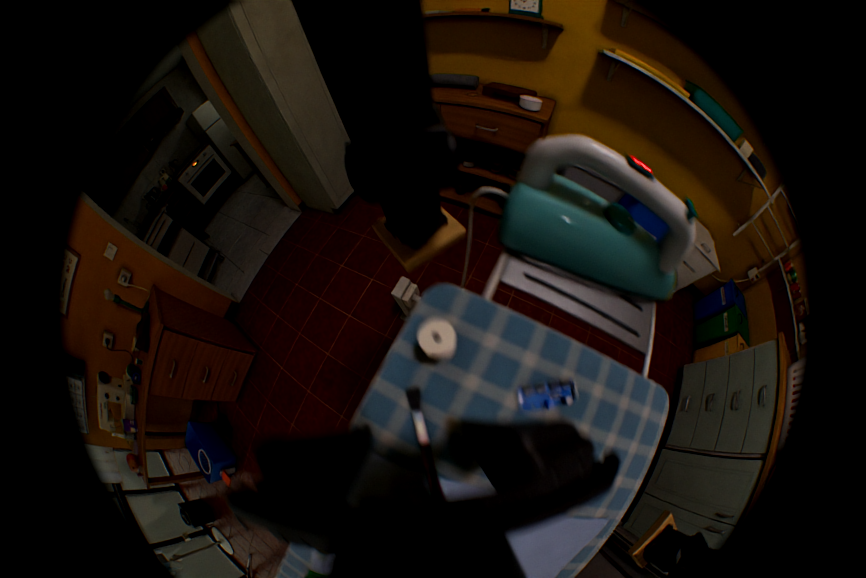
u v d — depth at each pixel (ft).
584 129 2.416
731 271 1.840
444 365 0.682
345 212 4.812
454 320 0.727
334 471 0.262
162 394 1.514
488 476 0.315
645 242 0.518
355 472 0.325
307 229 4.782
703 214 1.819
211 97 1.203
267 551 2.070
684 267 2.310
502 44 1.576
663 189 0.337
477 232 4.264
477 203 4.221
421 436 0.576
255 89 1.425
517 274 0.798
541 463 0.196
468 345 0.696
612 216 0.532
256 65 0.964
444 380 0.667
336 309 3.969
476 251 4.117
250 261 4.720
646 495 1.811
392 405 0.653
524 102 1.854
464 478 0.557
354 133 0.296
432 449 0.598
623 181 0.401
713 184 1.204
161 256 2.035
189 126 2.828
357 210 4.786
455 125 2.585
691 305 3.242
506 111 2.017
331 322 3.892
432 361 0.689
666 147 1.557
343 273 4.217
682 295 3.367
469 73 2.377
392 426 0.630
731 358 1.305
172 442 2.335
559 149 0.448
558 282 0.774
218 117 3.372
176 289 2.460
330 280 4.194
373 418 0.642
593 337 3.379
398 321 3.789
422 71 0.199
